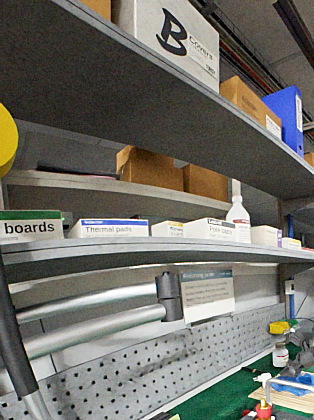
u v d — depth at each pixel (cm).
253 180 84.3
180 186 78.4
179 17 22.3
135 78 23.7
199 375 91.2
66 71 17.8
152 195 68.8
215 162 64.6
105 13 14.5
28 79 16.3
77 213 292.9
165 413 73.9
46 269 29.4
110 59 18.6
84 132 33.2
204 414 76.1
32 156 139.1
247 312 110.7
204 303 85.4
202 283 82.4
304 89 134.3
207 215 107.5
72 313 49.7
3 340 17.1
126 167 61.0
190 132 44.8
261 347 126.6
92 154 176.6
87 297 32.5
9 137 11.5
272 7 63.4
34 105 21.1
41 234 23.5
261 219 653.8
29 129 103.5
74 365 52.6
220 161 64.3
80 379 51.3
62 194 46.9
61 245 24.2
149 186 66.5
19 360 18.9
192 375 88.0
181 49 26.0
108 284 57.0
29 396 33.3
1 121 10.4
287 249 79.1
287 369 82.1
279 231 78.7
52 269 31.0
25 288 37.9
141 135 41.2
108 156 191.2
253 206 511.9
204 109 36.6
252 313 114.3
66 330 23.9
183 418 73.8
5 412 35.1
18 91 17.3
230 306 98.4
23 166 146.9
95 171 50.7
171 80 26.3
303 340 78.1
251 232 72.8
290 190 98.6
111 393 60.1
